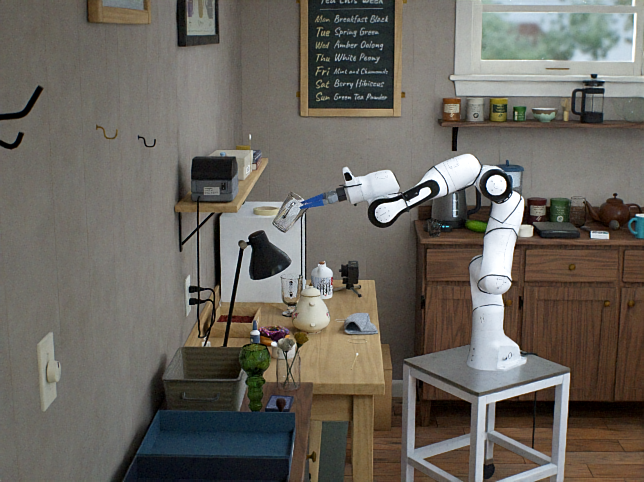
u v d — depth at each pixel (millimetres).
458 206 4391
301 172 4601
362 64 4478
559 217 4475
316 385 2820
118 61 2099
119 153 2118
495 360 3471
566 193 4585
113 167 2064
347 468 4015
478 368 3487
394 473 3968
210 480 2103
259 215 3624
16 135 1455
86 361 1859
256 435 2340
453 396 4351
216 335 3234
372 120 4542
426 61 4479
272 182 4615
